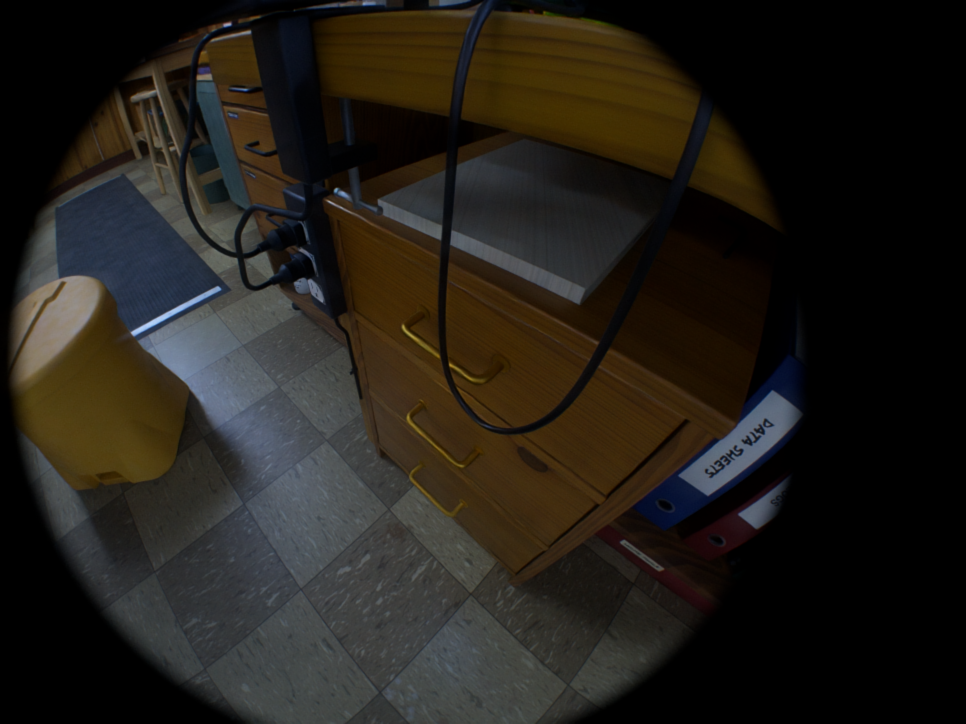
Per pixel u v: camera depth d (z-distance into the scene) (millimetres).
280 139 204
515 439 353
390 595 622
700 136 75
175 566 650
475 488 497
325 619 595
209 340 1090
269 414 898
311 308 1042
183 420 866
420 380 439
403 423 571
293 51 160
